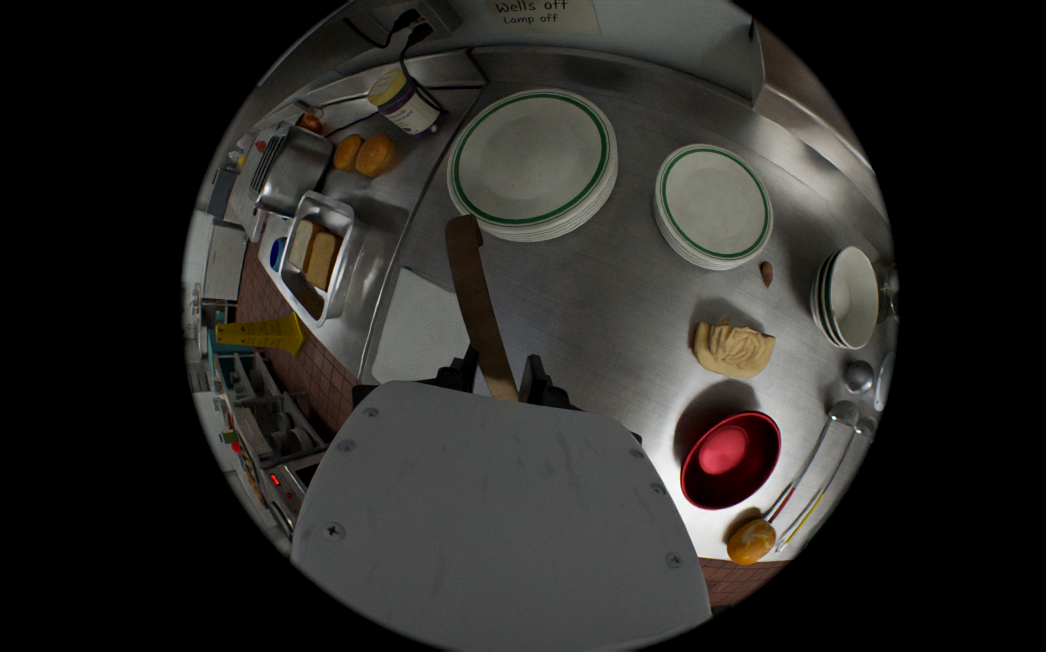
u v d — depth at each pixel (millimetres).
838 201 266
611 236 404
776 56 112
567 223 370
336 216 576
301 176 543
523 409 100
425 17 259
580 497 57
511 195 392
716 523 325
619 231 402
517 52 358
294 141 465
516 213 383
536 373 151
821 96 100
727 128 330
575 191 362
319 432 1851
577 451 78
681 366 370
